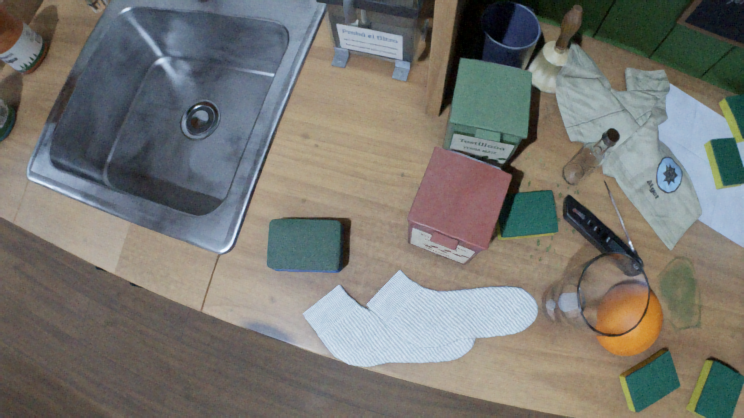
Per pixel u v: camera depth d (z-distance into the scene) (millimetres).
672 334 523
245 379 1405
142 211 625
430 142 624
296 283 584
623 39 626
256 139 641
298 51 677
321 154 630
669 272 547
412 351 546
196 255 603
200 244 603
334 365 1402
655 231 564
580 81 613
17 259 1581
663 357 495
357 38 619
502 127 473
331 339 557
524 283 563
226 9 716
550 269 565
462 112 480
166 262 603
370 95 650
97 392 1410
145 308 1491
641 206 574
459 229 446
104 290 1519
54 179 654
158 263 604
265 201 617
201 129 846
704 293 533
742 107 582
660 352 510
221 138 838
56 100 699
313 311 568
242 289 586
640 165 571
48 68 729
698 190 575
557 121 620
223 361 1425
